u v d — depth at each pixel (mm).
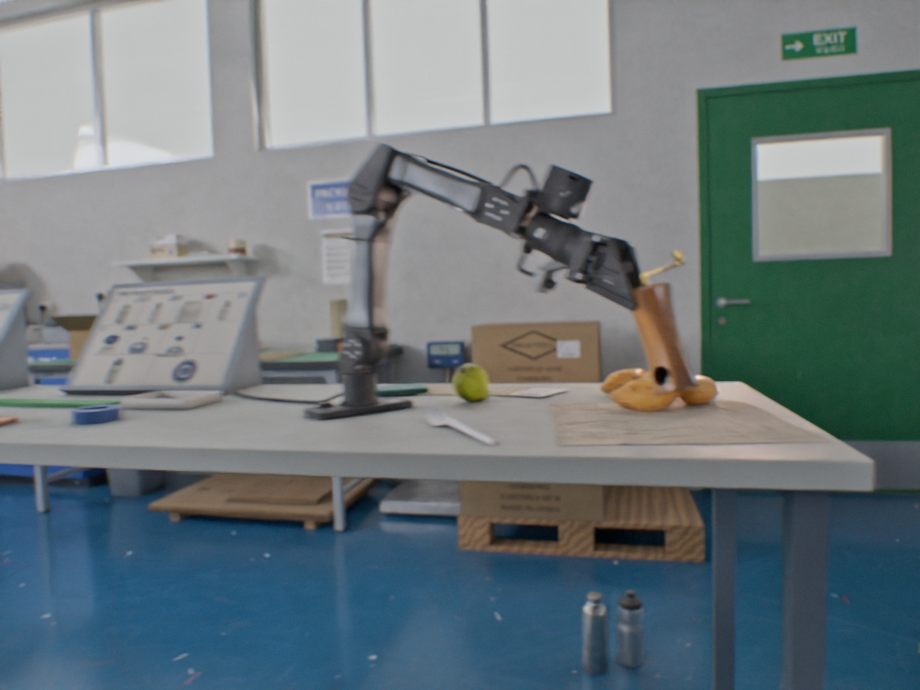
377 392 1286
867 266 3132
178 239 3882
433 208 3631
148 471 3645
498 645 1906
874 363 3154
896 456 3156
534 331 2934
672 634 1928
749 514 2976
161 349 1513
